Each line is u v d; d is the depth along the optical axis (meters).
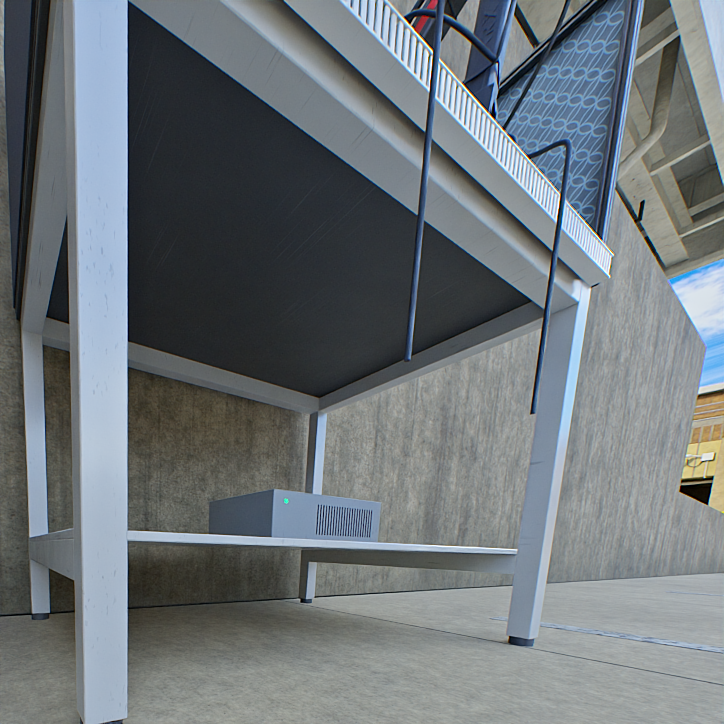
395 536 2.045
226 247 0.745
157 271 0.814
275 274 0.814
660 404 4.245
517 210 0.626
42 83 0.488
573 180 0.848
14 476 1.083
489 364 2.304
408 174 0.544
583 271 0.755
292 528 0.937
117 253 0.361
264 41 0.406
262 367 1.229
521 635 0.920
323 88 0.446
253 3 0.392
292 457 1.603
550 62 0.874
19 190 0.678
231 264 0.789
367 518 1.063
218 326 1.009
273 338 1.059
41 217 0.632
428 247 0.731
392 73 0.452
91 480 0.377
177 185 0.620
